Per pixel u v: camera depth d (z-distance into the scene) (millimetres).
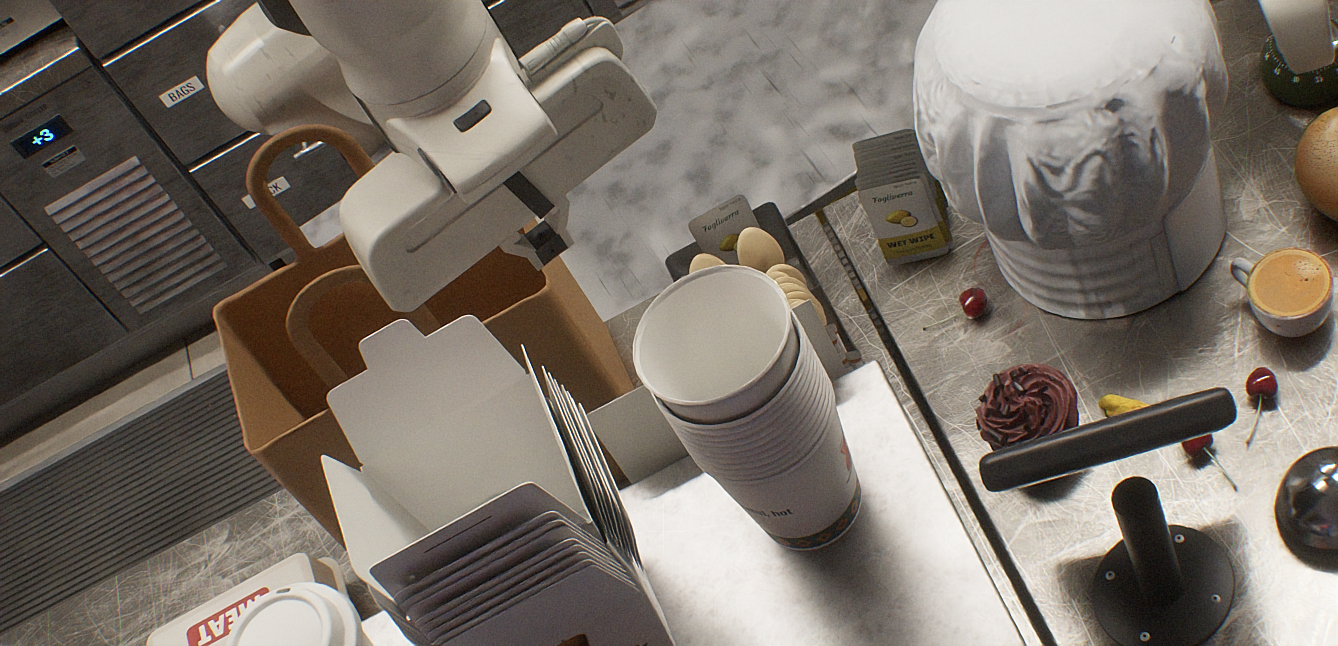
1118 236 1392
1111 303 1464
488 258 1567
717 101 1929
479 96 1032
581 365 1448
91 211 2879
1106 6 1325
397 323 895
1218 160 1533
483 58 1036
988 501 1425
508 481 970
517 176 1109
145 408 3151
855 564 994
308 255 1498
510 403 939
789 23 1959
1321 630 1265
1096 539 1372
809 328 1050
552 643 920
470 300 1592
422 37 1003
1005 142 1343
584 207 1907
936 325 1539
